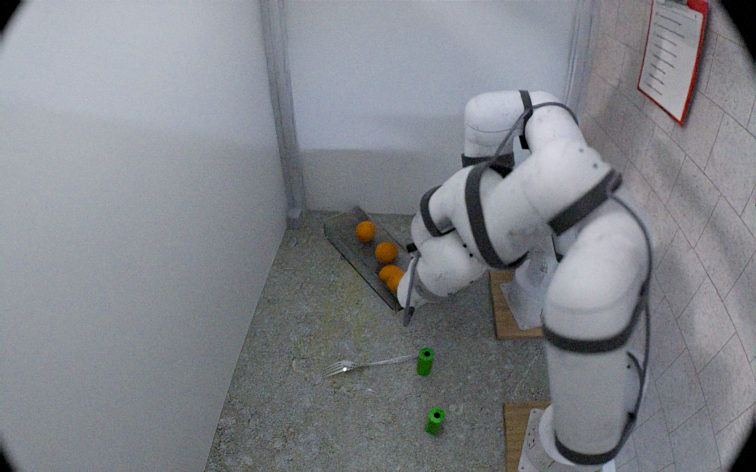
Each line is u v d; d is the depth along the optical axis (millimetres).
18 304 212
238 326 725
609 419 270
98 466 285
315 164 976
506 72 755
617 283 244
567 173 308
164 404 447
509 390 658
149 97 389
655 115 738
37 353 230
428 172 958
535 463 514
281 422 623
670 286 702
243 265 744
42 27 190
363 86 822
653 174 779
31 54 189
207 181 573
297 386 680
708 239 563
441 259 501
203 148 548
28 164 218
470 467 551
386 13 700
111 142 334
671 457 556
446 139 890
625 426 312
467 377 687
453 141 891
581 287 252
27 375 212
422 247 521
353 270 904
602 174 299
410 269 561
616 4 803
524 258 443
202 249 573
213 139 577
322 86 830
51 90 228
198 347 560
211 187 589
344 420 629
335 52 771
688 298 626
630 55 803
